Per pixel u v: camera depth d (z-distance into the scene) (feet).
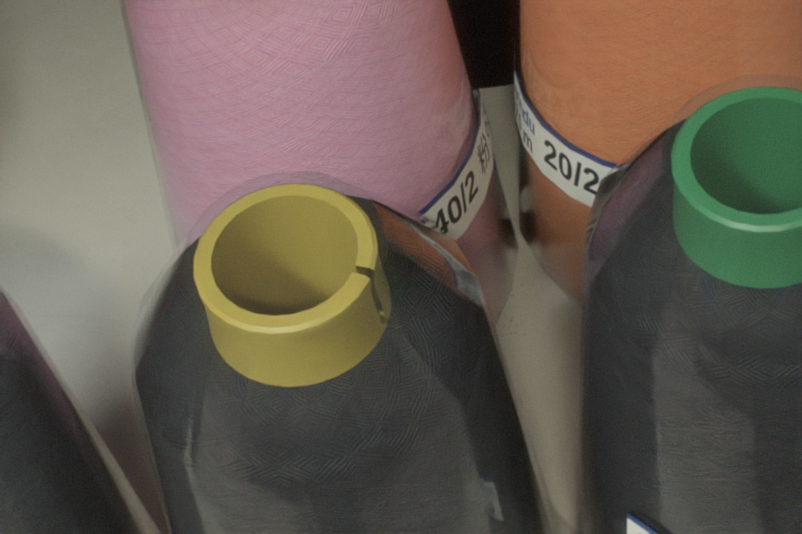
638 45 1.216
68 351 1.484
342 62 1.187
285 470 1.024
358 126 1.222
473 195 1.330
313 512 1.040
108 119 1.602
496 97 1.567
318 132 1.216
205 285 1.020
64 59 1.643
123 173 1.570
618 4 1.199
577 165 1.313
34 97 1.624
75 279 1.520
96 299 1.507
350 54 1.186
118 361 1.474
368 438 1.021
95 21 1.662
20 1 1.684
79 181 1.571
